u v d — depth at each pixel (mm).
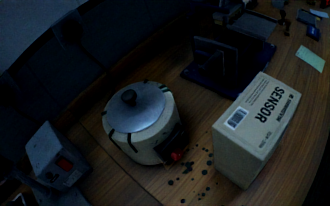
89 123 573
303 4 953
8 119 417
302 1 988
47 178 353
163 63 670
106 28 577
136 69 685
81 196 404
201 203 357
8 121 418
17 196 401
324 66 484
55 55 486
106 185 429
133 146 352
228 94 503
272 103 263
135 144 347
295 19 697
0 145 407
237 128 254
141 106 372
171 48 717
